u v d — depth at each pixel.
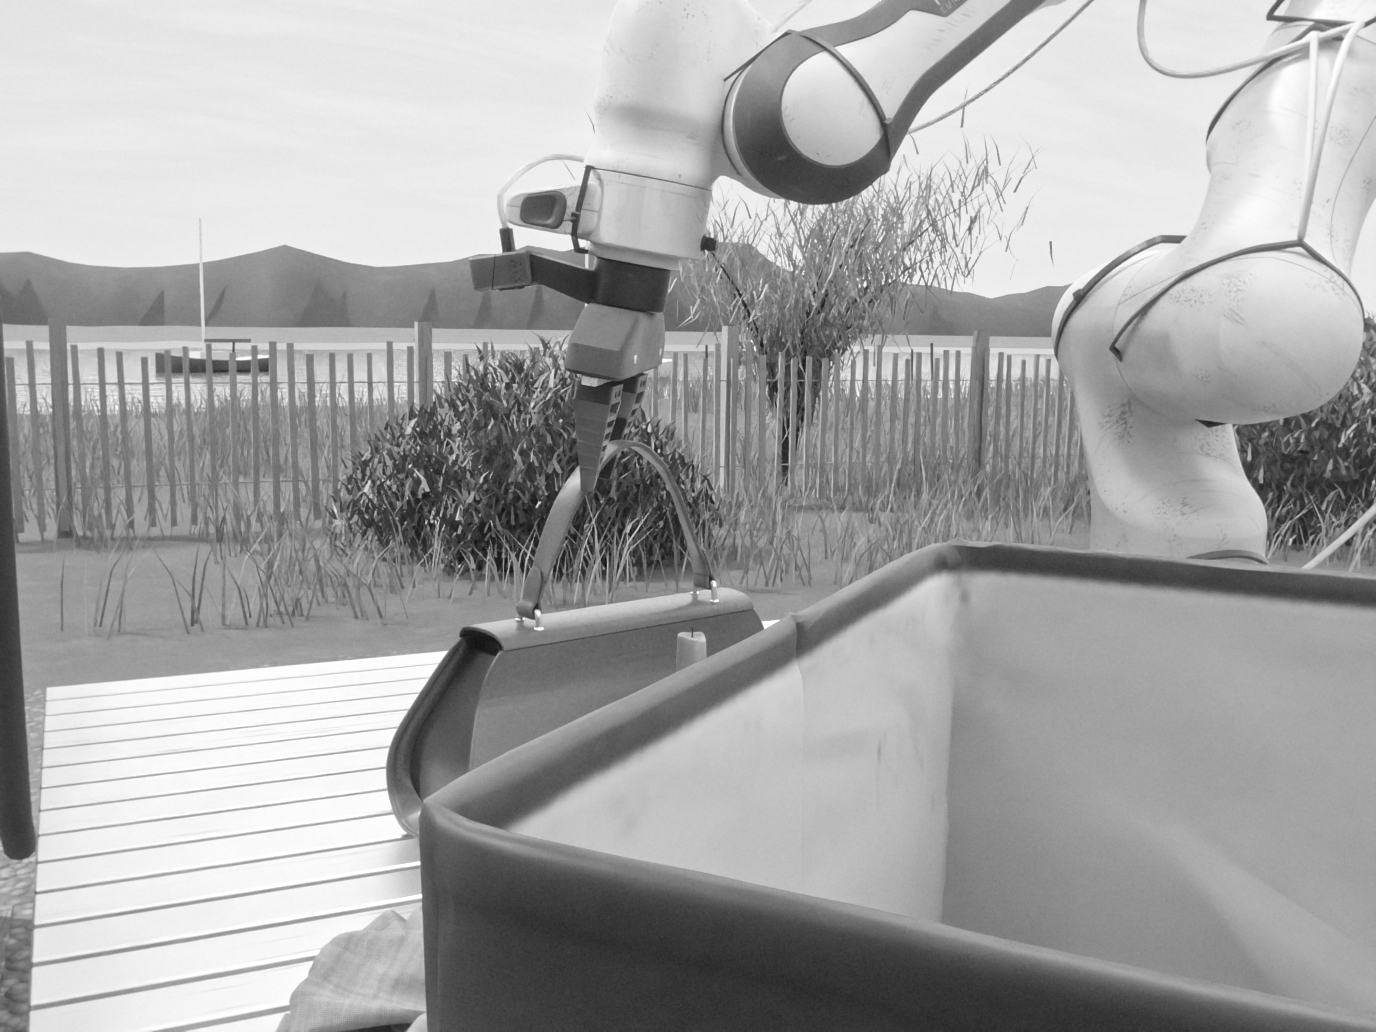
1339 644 0.361
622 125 0.826
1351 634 0.359
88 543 6.279
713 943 0.152
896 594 0.357
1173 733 0.383
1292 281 0.720
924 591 0.383
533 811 0.199
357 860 0.849
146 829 0.893
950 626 0.402
